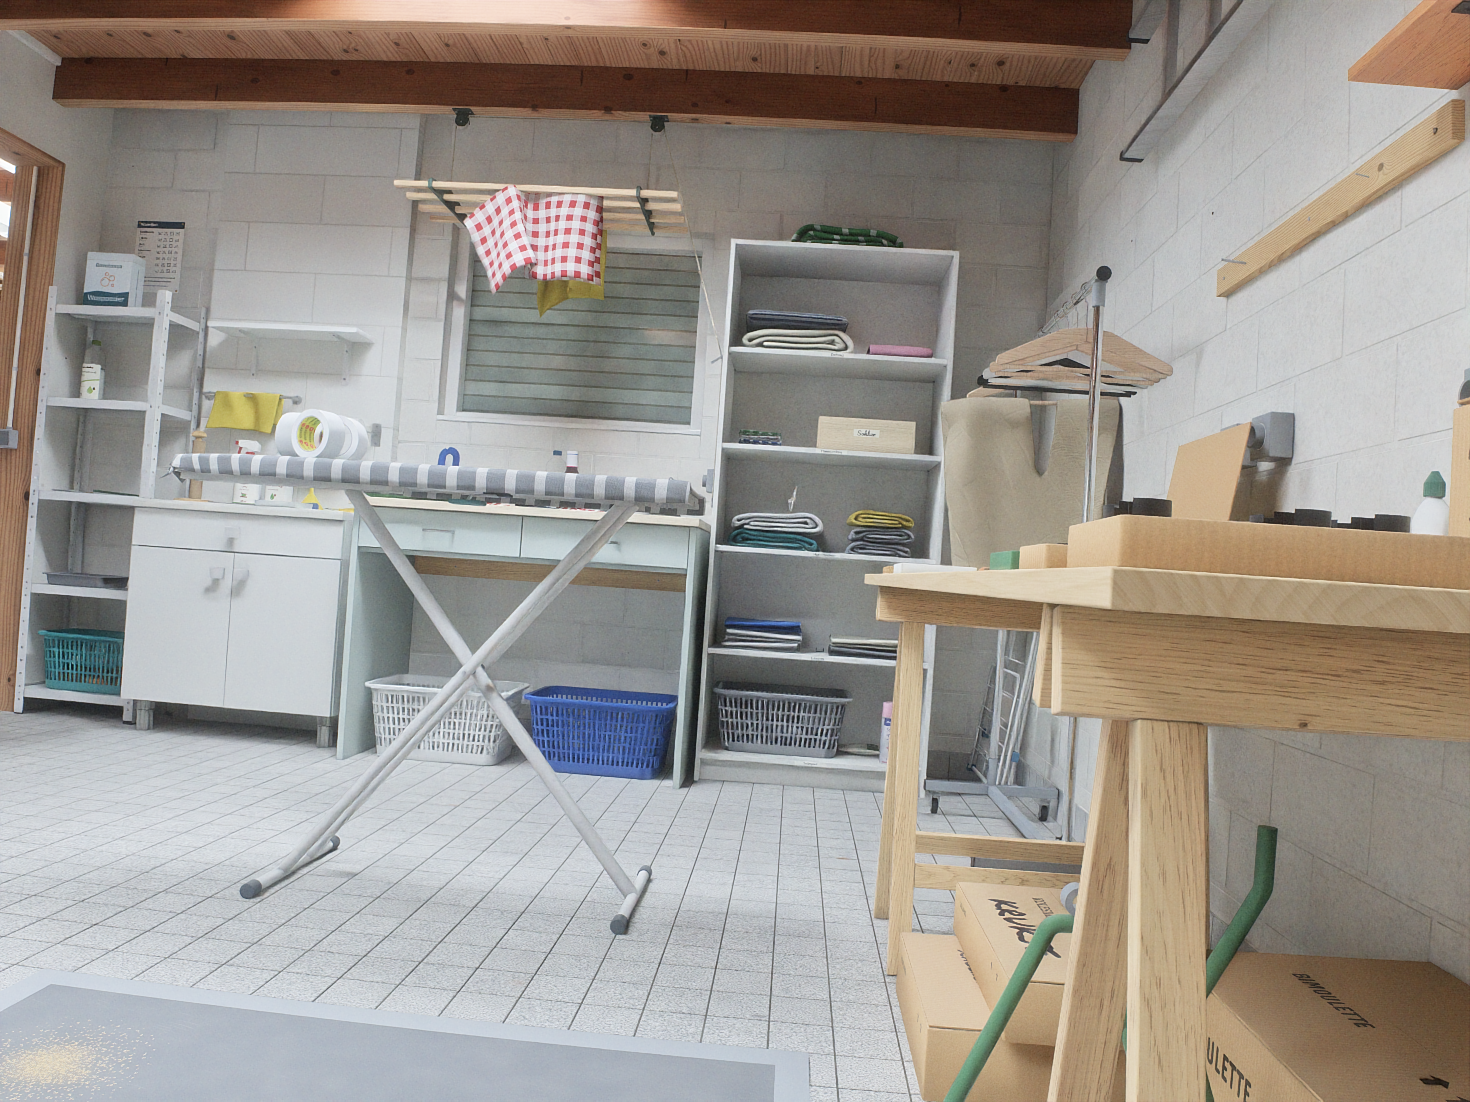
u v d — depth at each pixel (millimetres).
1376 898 1496
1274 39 2031
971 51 3109
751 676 3983
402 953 1852
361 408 4042
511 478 2059
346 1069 1408
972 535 2940
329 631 3641
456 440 4081
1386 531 543
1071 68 3491
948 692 3960
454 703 2312
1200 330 2364
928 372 3774
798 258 3764
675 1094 1414
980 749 3947
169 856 2293
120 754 3298
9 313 3913
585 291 3896
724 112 3693
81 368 4137
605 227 3923
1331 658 647
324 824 2193
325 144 4078
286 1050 1446
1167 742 639
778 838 2879
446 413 4167
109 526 4148
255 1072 1376
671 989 1785
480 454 4074
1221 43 2138
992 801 3571
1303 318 1858
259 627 3655
